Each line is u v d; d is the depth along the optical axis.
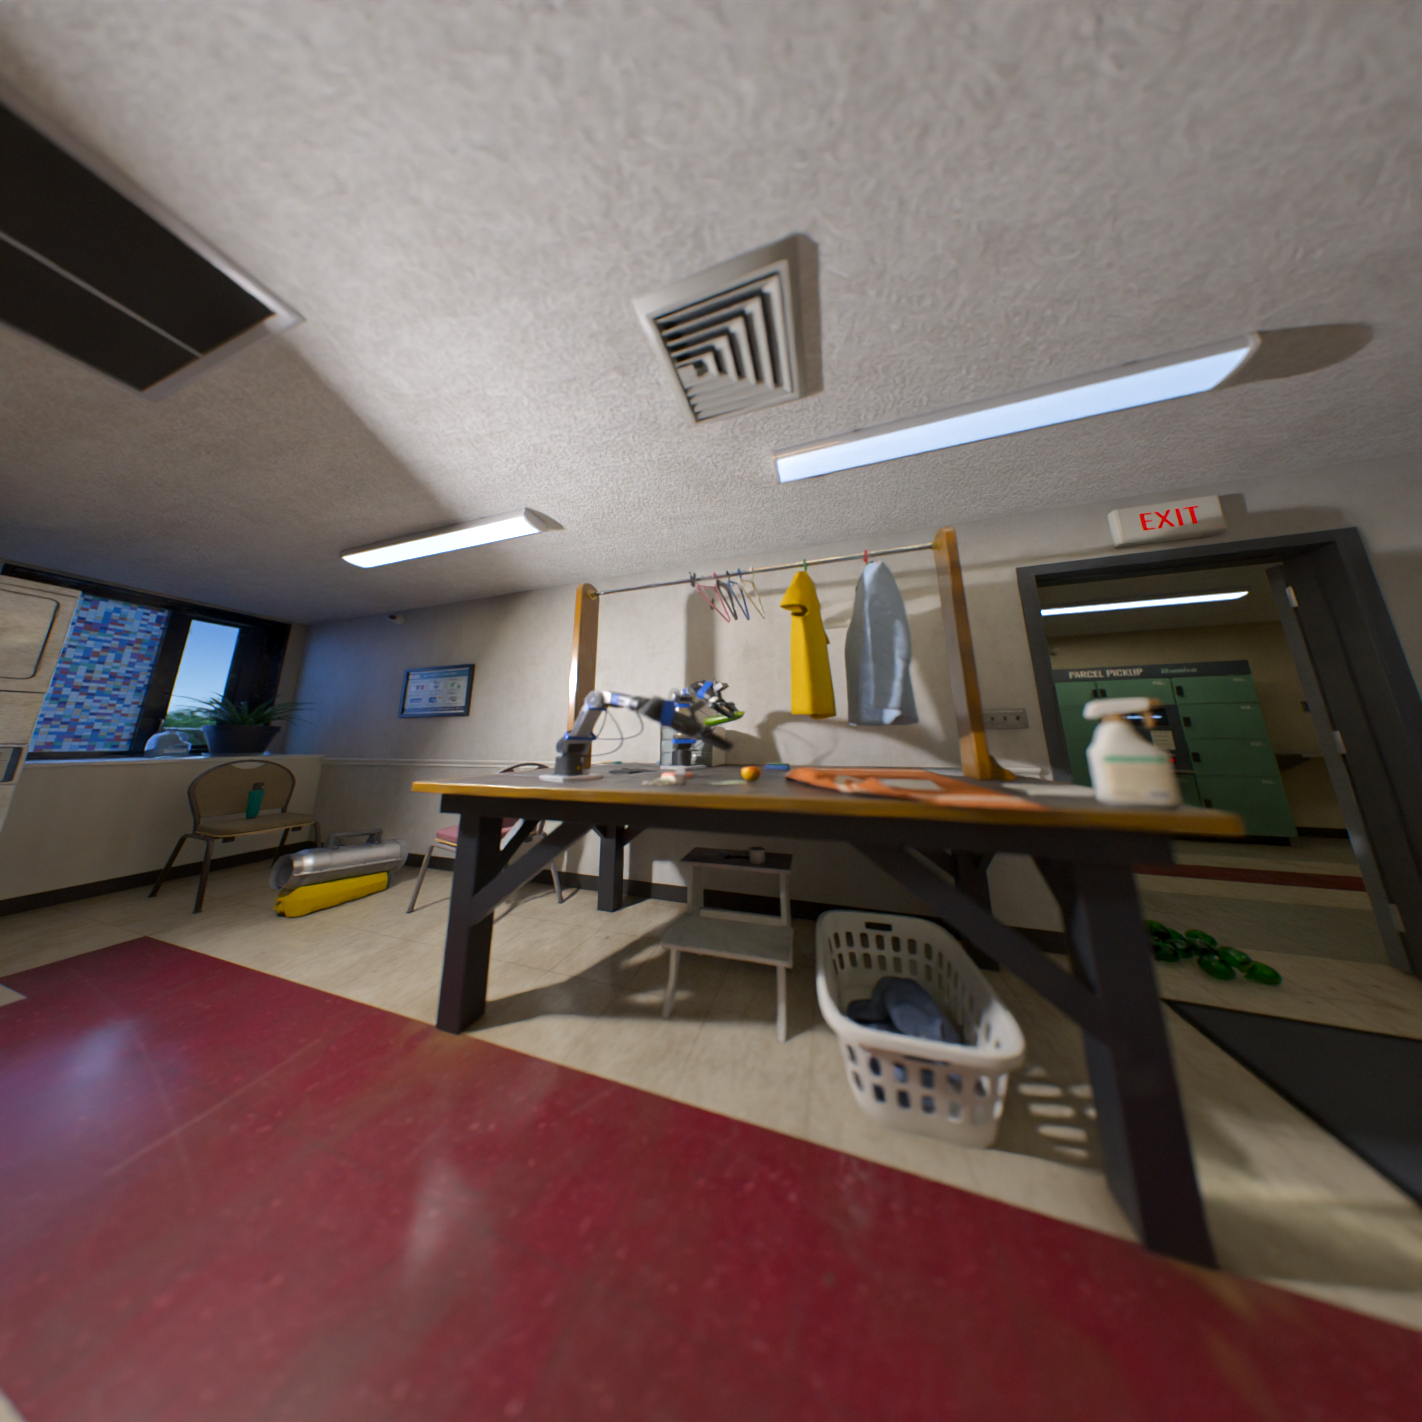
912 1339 0.506
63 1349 0.501
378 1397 0.463
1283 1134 0.764
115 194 0.703
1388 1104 0.819
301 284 0.844
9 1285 0.561
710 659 2.062
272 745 3.038
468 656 2.631
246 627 3.070
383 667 2.887
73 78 0.581
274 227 0.750
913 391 1.112
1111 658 3.642
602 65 0.572
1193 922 1.641
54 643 1.631
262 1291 0.553
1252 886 2.033
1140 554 1.544
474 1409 0.454
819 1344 0.502
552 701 2.338
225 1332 0.515
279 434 1.255
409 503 1.622
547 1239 0.609
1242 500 1.485
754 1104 0.833
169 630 2.694
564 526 1.803
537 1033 1.038
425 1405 0.457
